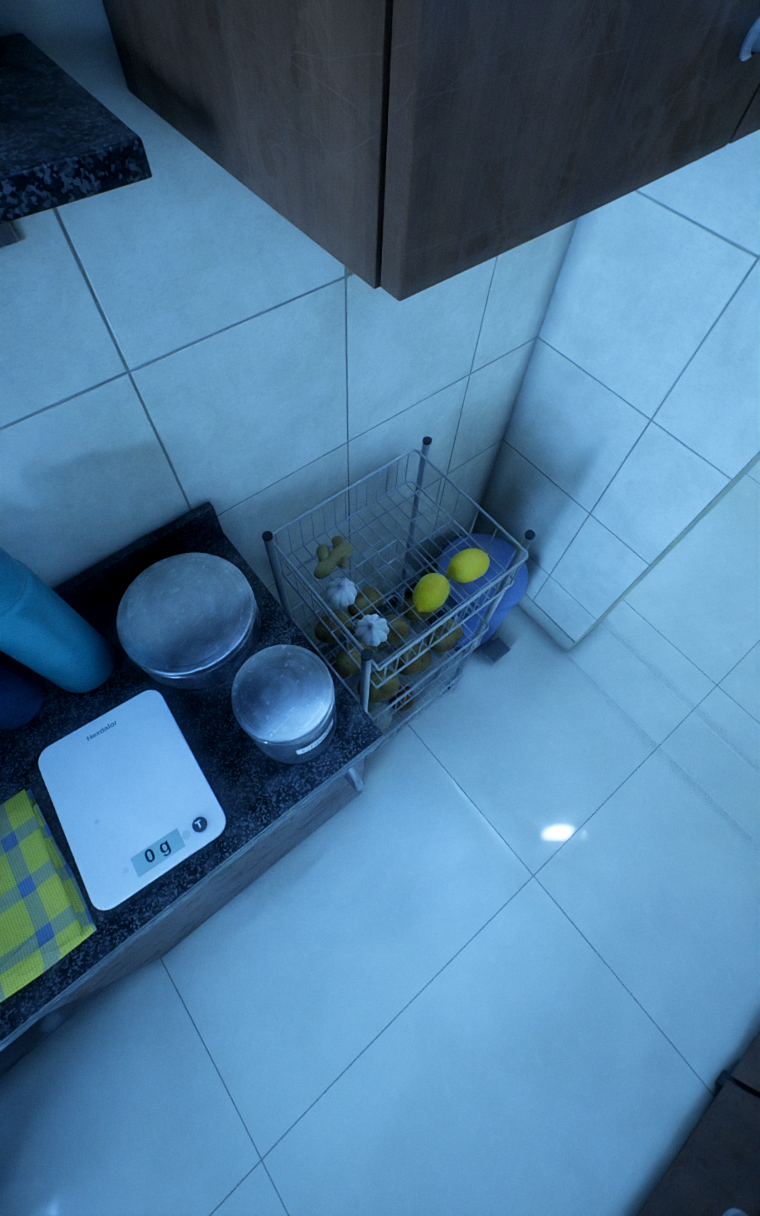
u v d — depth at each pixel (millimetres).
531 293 967
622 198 823
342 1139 1128
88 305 503
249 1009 1223
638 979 1279
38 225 436
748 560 1867
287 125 287
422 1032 1216
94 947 596
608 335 968
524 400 1225
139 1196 1079
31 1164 1095
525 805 1457
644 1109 1170
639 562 1219
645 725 1574
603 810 1458
